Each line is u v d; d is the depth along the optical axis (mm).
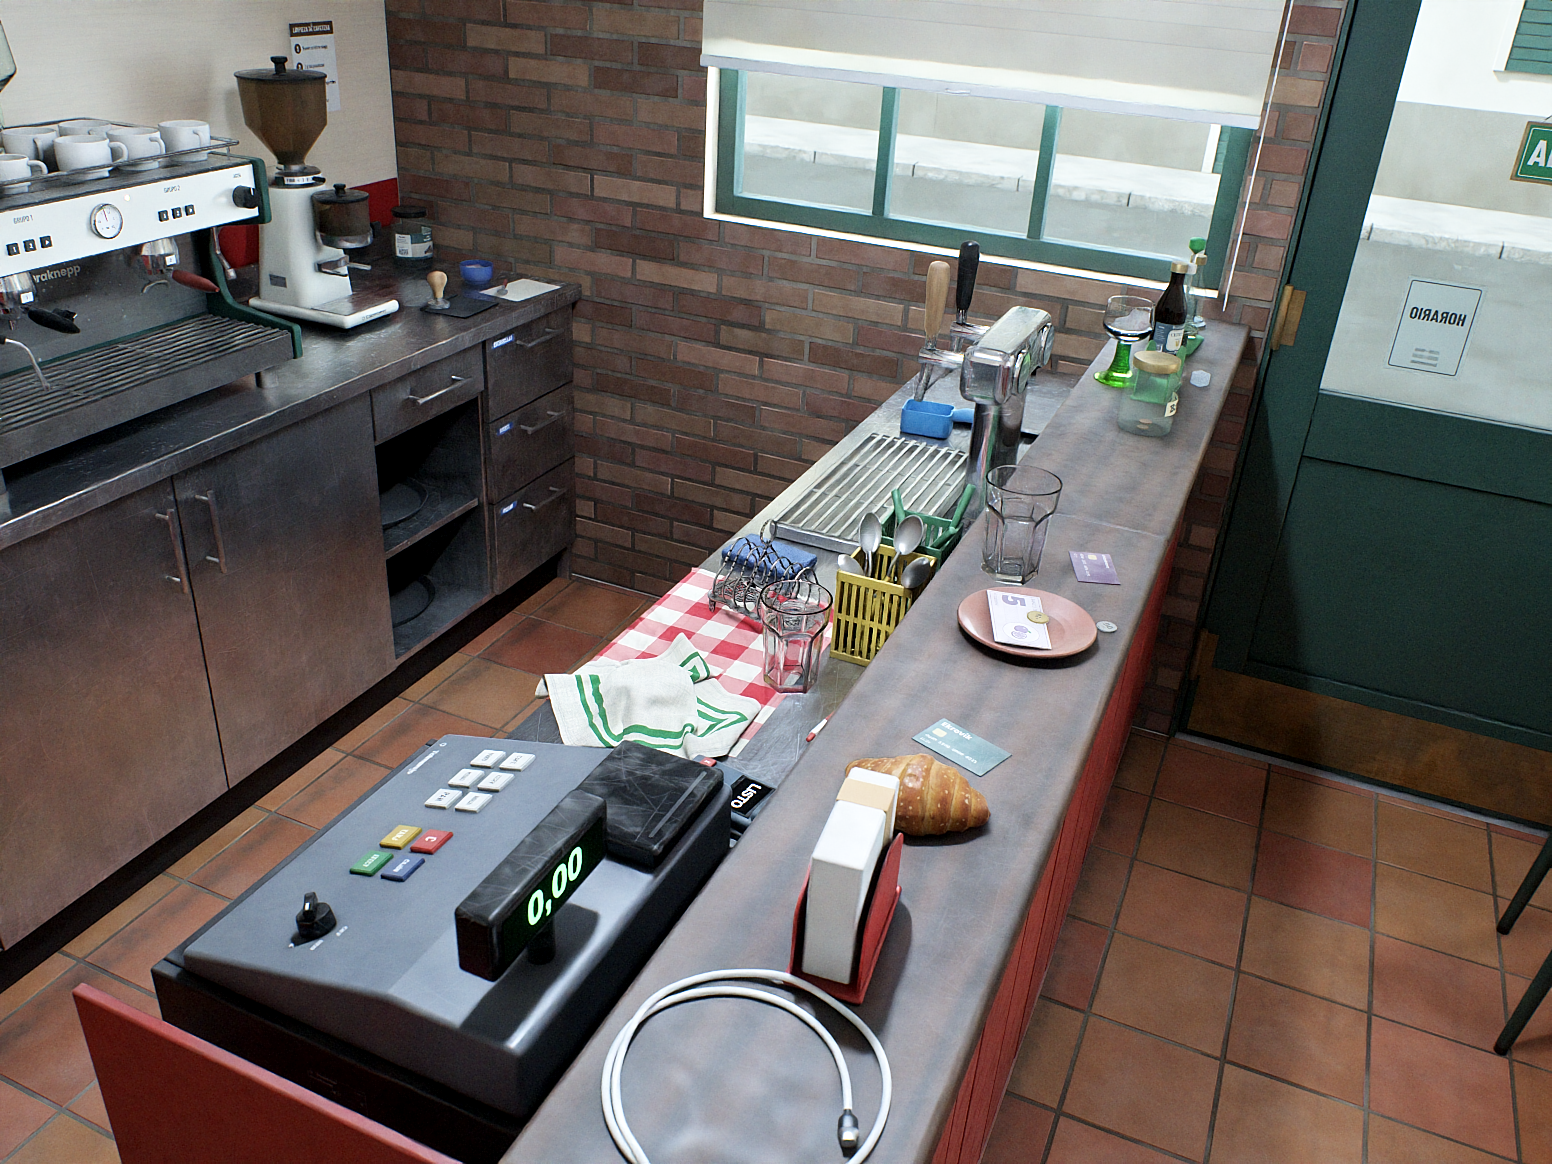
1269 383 2786
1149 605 2544
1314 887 2744
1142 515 1794
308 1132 914
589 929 1013
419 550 3444
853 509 2179
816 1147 846
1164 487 1889
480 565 3374
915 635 1458
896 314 3060
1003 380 1900
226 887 2555
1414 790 3038
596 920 1022
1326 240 2621
